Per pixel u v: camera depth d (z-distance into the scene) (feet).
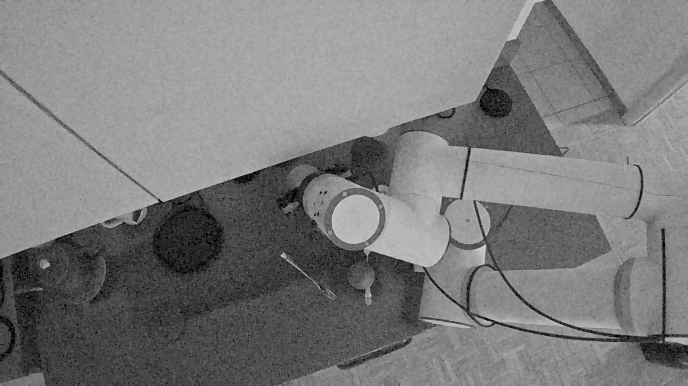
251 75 1.132
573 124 7.040
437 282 2.495
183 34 0.904
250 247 3.285
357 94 1.422
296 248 3.278
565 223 3.314
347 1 0.992
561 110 7.147
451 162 1.822
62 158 1.141
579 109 7.151
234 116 1.286
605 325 1.716
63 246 2.945
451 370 5.679
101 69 0.900
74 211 1.453
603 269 1.783
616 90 7.038
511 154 1.799
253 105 1.269
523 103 3.722
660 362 5.220
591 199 1.663
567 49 7.638
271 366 2.968
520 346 5.767
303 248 3.277
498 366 5.678
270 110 1.328
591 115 7.107
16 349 3.167
